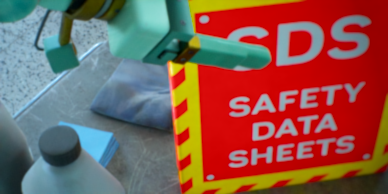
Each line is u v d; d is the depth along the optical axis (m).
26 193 0.685
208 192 0.843
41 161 0.653
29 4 0.469
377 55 0.693
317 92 0.728
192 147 0.780
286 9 0.643
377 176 0.838
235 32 0.661
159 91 0.967
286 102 0.736
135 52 0.513
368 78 0.717
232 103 0.732
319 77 0.712
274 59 0.689
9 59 2.381
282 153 0.798
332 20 0.656
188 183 0.827
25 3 0.469
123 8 0.503
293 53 0.685
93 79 1.012
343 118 0.761
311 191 0.835
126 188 0.872
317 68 0.702
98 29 2.433
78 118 0.963
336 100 0.739
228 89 0.716
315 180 0.841
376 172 0.842
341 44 0.679
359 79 0.717
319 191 0.834
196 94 0.719
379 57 0.696
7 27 2.502
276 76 0.707
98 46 1.143
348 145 0.796
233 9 0.640
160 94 0.960
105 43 1.063
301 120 0.759
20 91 2.266
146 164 0.894
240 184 0.836
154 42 0.503
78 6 0.501
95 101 0.967
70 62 0.566
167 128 0.910
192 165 0.803
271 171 0.821
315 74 0.708
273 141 0.781
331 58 0.693
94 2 0.489
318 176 0.836
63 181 0.640
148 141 0.920
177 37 0.501
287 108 0.743
